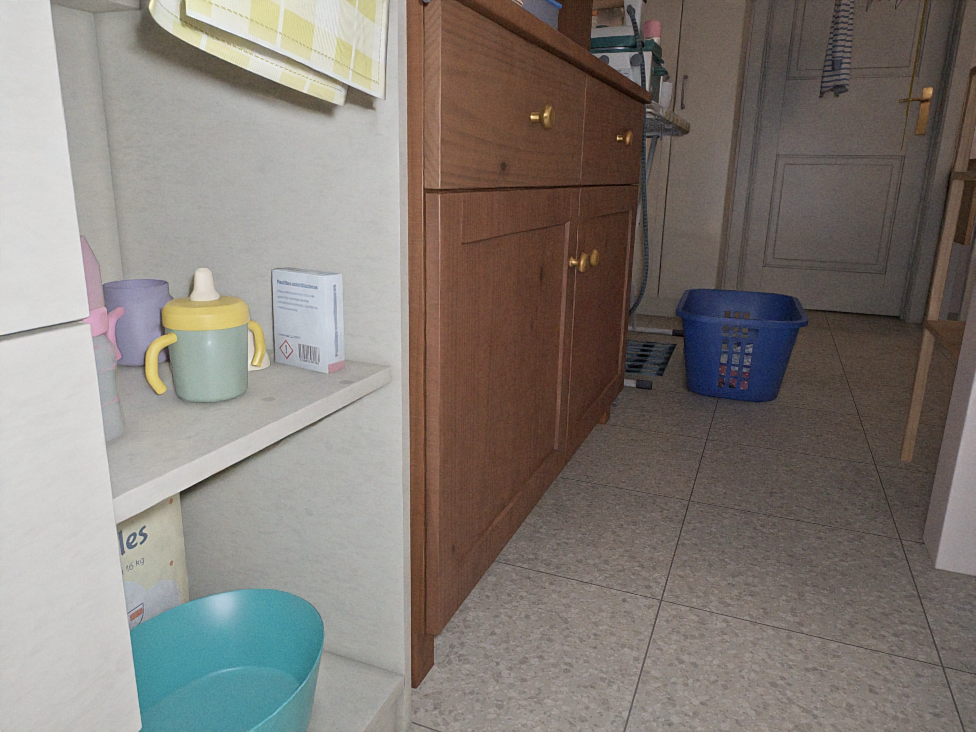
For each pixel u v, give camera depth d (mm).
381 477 790
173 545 824
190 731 750
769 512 1471
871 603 1161
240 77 738
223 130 762
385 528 804
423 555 884
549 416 1315
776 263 3756
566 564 1258
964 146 1560
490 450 1034
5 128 320
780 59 3520
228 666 835
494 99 873
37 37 329
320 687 823
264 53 412
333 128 711
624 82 1471
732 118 3140
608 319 1715
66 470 369
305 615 814
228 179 774
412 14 727
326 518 835
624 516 1440
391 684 830
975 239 2911
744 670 997
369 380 711
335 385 678
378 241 721
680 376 2462
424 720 893
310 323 713
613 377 1863
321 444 811
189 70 760
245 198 772
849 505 1510
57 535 369
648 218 3379
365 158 705
